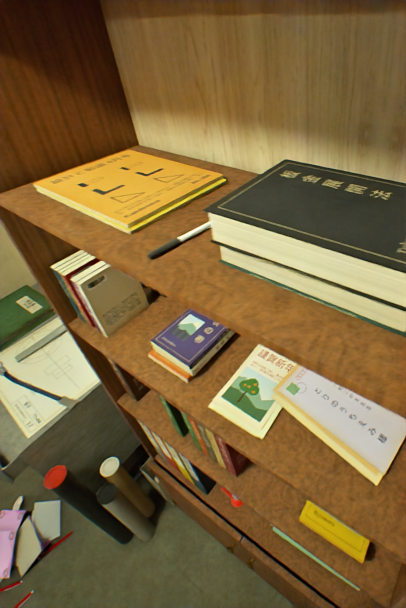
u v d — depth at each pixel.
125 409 0.879
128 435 1.256
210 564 1.236
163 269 0.369
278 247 0.308
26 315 1.275
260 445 0.504
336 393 0.565
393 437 0.505
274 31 0.449
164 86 0.609
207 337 0.627
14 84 0.512
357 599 0.806
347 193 0.358
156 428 0.825
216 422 0.534
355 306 0.306
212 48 0.514
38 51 0.527
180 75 0.575
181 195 0.493
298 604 1.029
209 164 0.631
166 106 0.633
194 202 0.502
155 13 0.535
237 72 0.513
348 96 0.443
